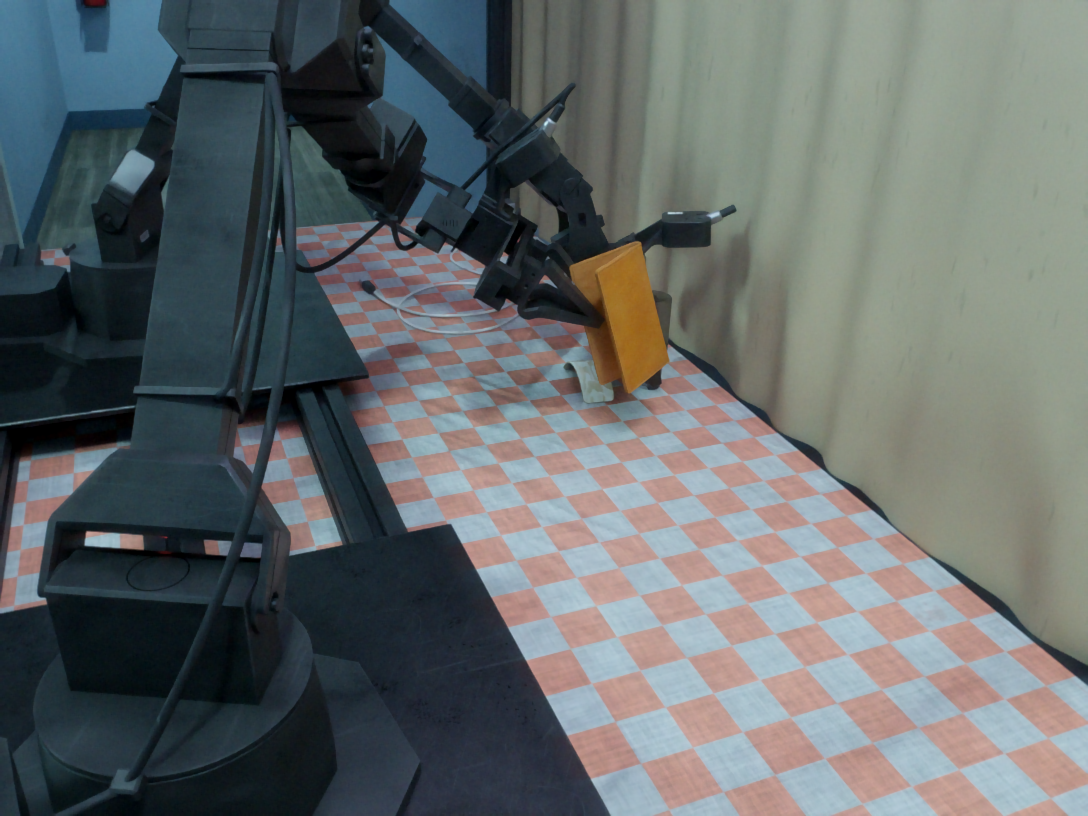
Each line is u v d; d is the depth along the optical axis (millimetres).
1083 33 584
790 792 565
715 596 722
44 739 420
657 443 921
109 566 433
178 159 463
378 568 665
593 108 1225
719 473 876
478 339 1123
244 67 463
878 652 672
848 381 839
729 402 999
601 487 850
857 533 798
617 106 1170
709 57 970
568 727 604
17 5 3982
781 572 749
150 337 448
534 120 810
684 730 605
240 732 427
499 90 1470
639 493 843
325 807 481
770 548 777
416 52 877
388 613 624
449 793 501
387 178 747
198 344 446
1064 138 609
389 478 854
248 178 459
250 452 886
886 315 790
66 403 862
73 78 5124
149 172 917
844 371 848
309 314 1056
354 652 592
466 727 541
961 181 695
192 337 447
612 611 703
